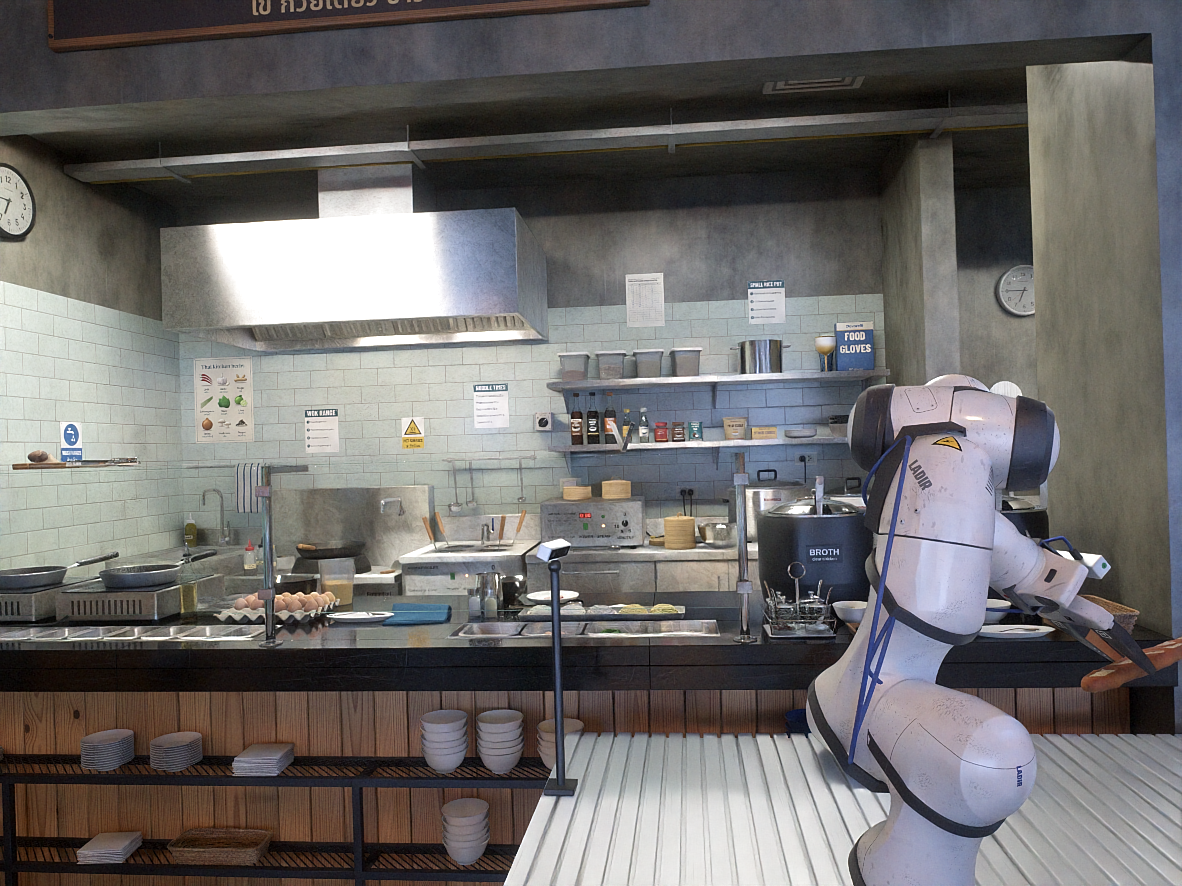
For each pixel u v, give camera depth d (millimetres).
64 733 2483
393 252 3963
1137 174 2145
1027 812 1547
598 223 4861
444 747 2228
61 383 4085
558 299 4881
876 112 3768
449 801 2380
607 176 4772
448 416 4937
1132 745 1875
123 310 4571
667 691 2326
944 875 806
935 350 3966
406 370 4960
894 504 808
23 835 2494
